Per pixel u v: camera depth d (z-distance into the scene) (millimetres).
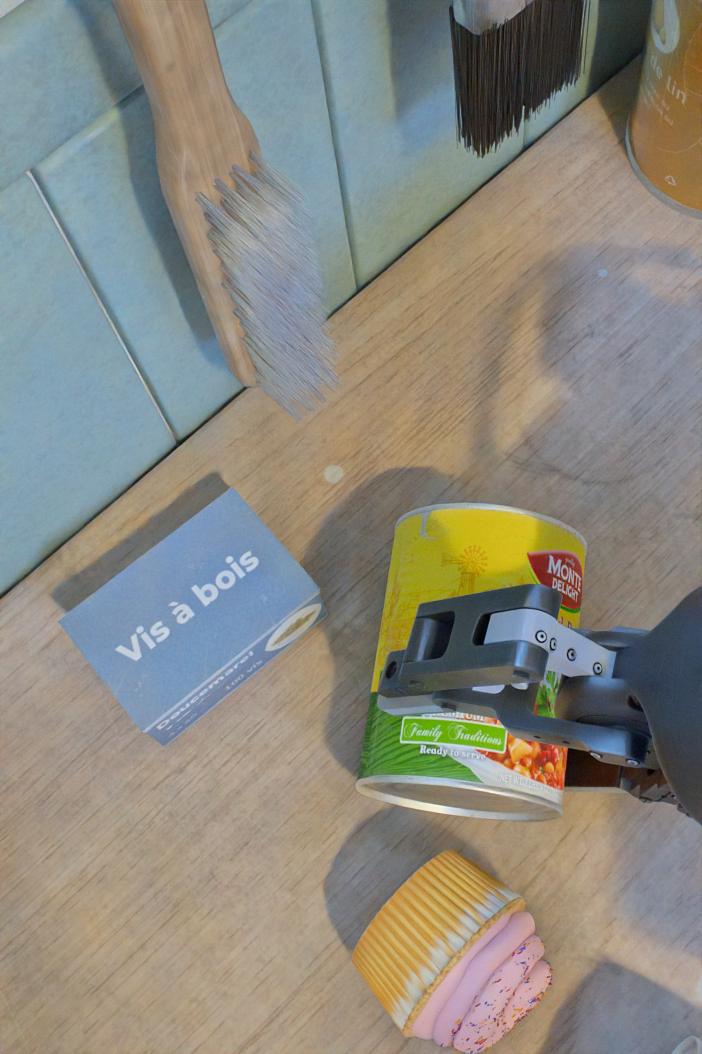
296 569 456
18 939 450
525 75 397
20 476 456
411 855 456
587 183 558
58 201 367
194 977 444
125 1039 437
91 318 420
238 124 311
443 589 418
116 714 479
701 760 300
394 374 527
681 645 310
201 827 462
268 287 357
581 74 566
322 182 467
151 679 443
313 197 470
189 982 443
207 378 508
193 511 508
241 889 454
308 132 437
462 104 395
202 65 285
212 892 454
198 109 295
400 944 394
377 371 528
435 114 494
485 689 402
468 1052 401
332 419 521
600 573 493
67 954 448
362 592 493
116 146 368
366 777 414
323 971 443
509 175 561
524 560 420
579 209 554
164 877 456
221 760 471
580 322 533
